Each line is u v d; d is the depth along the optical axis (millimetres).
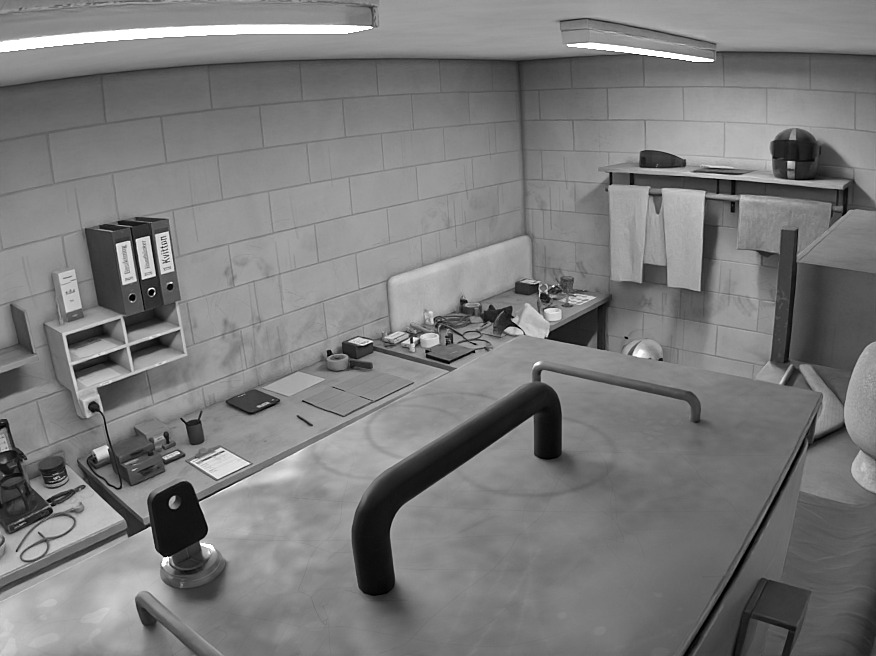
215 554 257
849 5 1481
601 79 4011
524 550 260
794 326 1373
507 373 432
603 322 4385
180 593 241
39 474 2445
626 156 4060
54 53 1611
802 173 3095
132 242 2357
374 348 3696
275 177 3120
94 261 2475
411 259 3911
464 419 374
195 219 2843
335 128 3332
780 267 1288
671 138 3832
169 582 245
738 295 3832
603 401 383
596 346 4601
